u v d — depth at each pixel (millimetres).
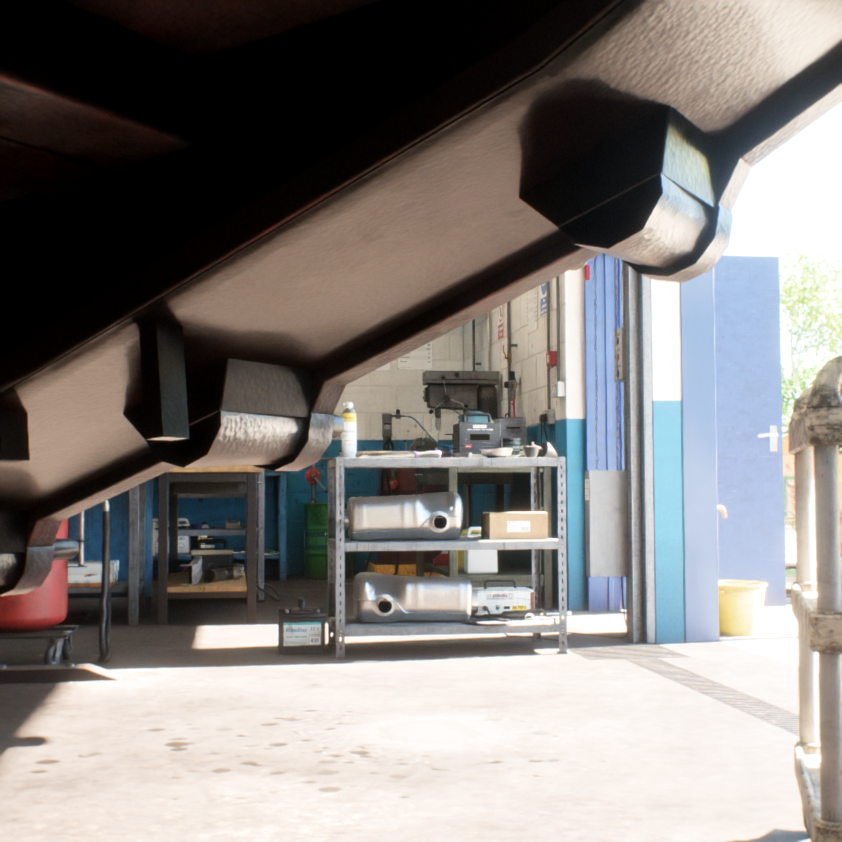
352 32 195
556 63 180
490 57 183
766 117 232
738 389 7468
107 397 252
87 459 291
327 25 198
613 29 179
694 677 4779
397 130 190
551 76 182
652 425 5875
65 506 315
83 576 6727
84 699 4334
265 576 10315
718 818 2746
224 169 207
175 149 208
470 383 9099
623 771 3203
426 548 5385
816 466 2021
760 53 207
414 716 3985
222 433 254
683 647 5659
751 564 7426
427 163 196
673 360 5898
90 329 219
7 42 174
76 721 3925
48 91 180
